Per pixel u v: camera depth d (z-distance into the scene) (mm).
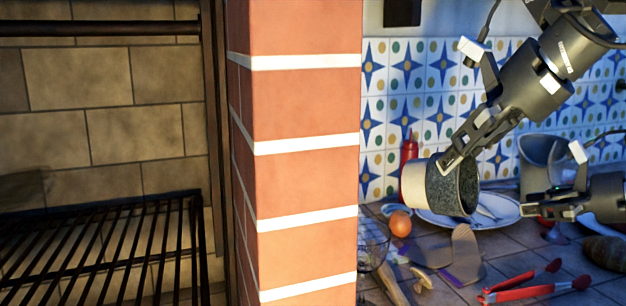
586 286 769
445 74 1195
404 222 966
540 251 914
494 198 1166
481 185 1326
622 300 741
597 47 386
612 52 1416
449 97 1218
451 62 1194
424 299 752
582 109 1426
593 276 816
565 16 394
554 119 1389
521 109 436
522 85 428
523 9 1260
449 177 510
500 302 740
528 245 941
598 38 373
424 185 540
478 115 443
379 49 1104
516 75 433
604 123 1481
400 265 867
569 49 397
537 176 1080
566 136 1428
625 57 1443
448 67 1194
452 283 798
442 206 528
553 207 685
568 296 754
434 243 957
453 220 1060
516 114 479
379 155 1177
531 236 983
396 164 1204
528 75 422
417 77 1164
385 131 1166
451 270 835
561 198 701
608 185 645
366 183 1182
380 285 798
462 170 566
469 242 941
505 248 929
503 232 1005
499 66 1258
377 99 1135
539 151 1164
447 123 1236
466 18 1195
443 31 1177
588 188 705
